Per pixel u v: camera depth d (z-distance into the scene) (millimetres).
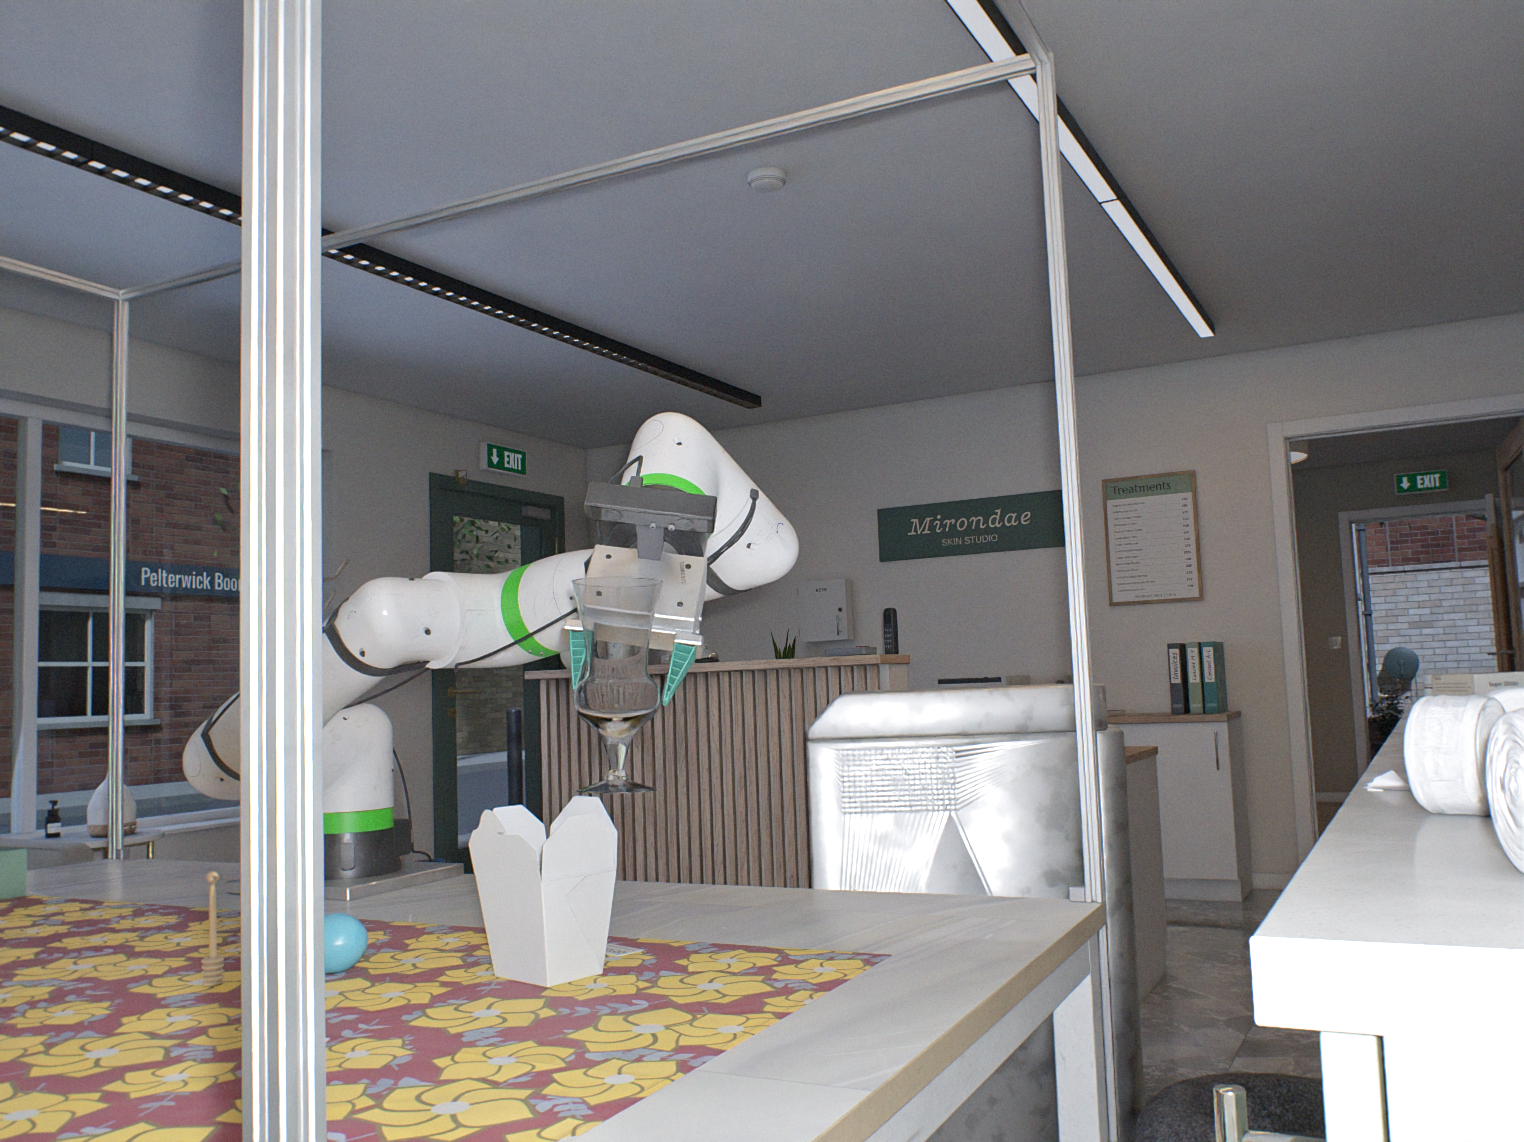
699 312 4899
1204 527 5858
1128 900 2479
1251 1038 3361
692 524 1193
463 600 1577
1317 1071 3061
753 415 6801
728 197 3757
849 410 6765
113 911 1700
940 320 5129
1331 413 5628
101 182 3463
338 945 1244
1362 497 9109
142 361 4972
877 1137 873
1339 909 478
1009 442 6333
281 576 427
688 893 1698
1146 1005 3742
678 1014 1062
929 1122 965
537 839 1297
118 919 1634
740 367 5768
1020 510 6269
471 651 1595
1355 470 9142
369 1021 1073
